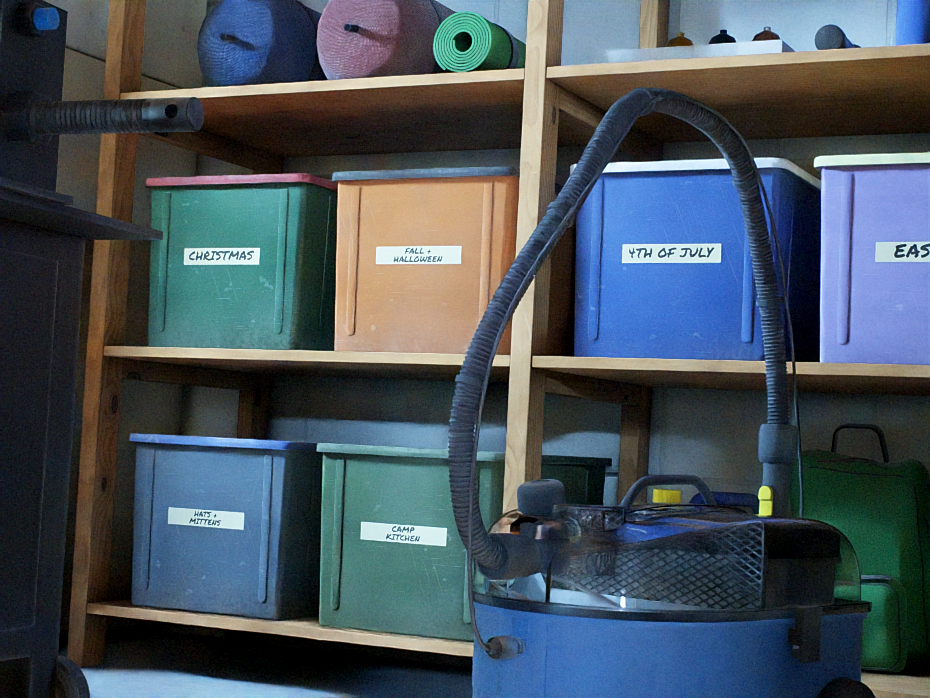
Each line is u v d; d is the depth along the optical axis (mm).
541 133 2767
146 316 3577
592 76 2744
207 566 3043
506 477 2749
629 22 3345
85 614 3113
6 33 2004
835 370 2521
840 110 2904
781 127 3075
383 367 3023
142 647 3452
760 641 2043
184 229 3118
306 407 3616
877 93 2759
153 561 3098
